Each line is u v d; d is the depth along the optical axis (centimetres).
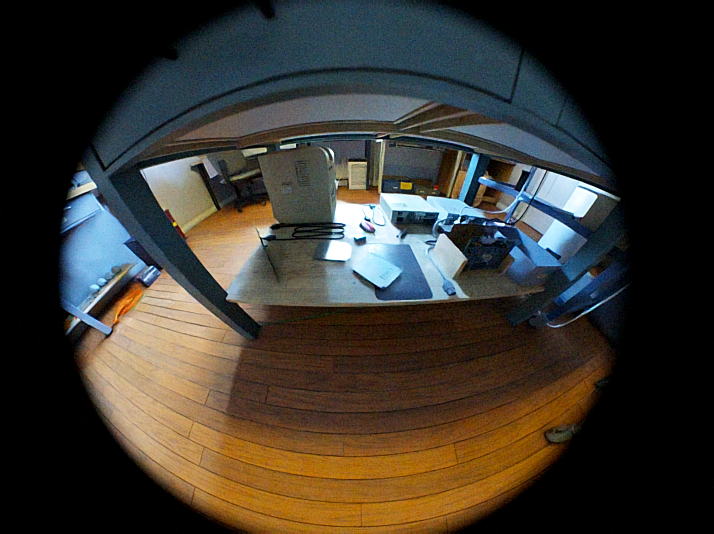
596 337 30.9
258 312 60.4
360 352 48.2
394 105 18.4
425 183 202.0
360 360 46.2
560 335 38.7
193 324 53.7
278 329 54.8
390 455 25.4
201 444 23.1
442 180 191.8
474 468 18.7
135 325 48.4
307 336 52.9
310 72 7.0
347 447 27.6
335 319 58.2
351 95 15.0
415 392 37.2
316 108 20.1
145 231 16.1
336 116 27.0
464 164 185.0
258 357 46.2
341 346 50.0
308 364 45.3
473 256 37.6
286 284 41.3
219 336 50.8
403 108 19.5
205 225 144.3
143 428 20.1
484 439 23.4
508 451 18.9
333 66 6.7
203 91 6.5
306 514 14.8
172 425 24.3
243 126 22.8
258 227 123.8
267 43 5.0
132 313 53.7
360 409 35.0
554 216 34.5
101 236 52.4
